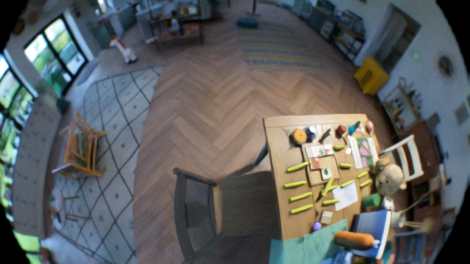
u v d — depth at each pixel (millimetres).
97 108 1732
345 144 685
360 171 600
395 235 404
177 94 1825
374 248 219
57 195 638
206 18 3379
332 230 463
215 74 2019
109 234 901
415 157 475
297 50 2493
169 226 1064
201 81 1944
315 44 2773
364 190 543
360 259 335
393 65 2192
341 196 543
